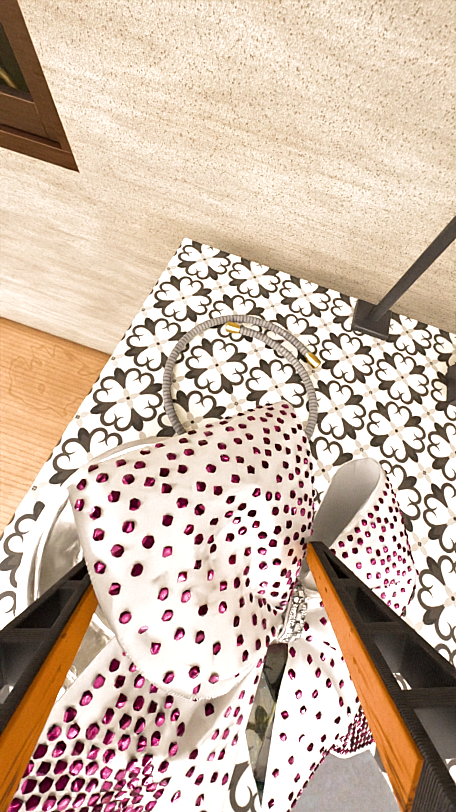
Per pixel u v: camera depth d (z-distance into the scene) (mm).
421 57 278
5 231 721
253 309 443
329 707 96
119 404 360
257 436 85
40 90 411
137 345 395
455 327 555
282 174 411
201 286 448
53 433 1109
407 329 466
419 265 346
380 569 113
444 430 402
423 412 409
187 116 384
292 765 90
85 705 61
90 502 61
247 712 87
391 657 61
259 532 78
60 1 320
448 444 395
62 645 56
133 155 453
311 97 329
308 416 385
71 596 66
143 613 60
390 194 391
